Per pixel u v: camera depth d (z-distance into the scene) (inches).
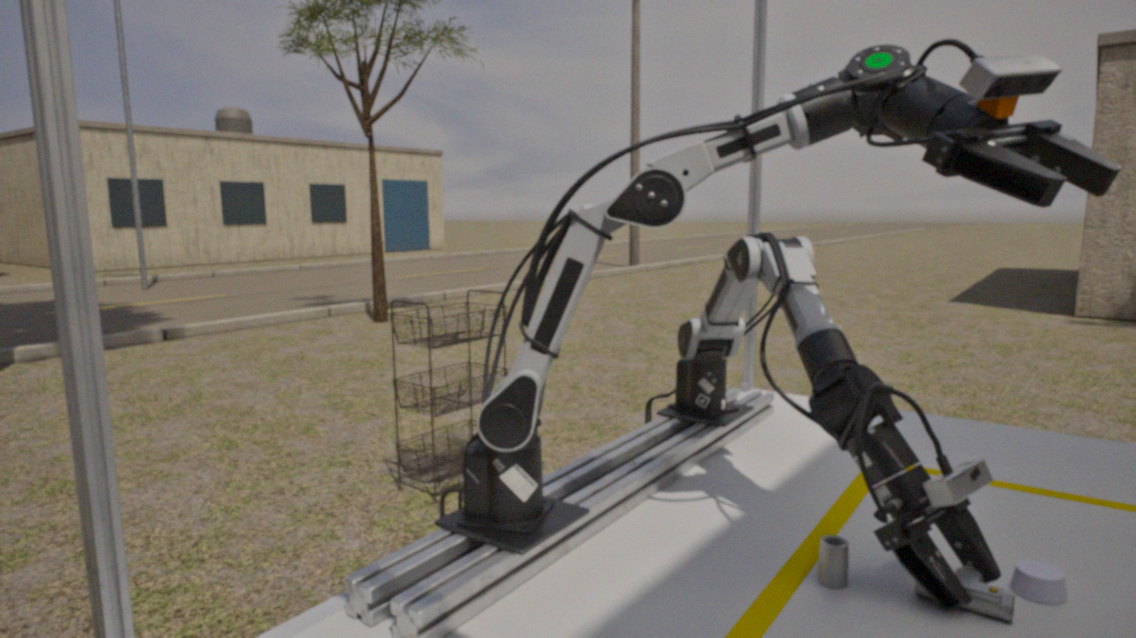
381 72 314.24
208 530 116.48
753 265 37.02
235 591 97.69
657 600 28.56
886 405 30.11
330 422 175.59
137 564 105.39
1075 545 32.92
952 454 45.14
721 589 29.35
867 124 28.38
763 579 30.11
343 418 178.90
